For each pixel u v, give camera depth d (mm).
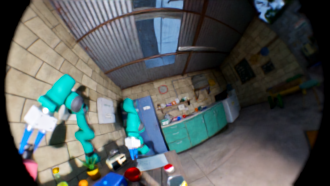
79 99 178
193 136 1364
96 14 303
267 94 664
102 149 531
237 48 1463
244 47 1161
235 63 1812
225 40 1359
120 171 221
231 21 729
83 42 492
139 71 1807
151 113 1609
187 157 975
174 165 308
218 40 1366
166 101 2155
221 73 2710
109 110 1049
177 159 378
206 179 292
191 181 345
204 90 2343
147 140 1357
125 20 612
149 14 666
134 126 411
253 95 1223
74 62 412
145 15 662
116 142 951
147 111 1620
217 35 1205
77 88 480
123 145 1110
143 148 598
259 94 969
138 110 1612
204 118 1529
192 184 291
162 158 431
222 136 1118
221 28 978
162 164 340
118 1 315
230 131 1082
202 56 1938
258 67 883
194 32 1123
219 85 2462
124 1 350
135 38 974
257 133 379
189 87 2352
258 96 1010
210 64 2504
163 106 1976
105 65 1168
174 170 250
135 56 1348
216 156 633
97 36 587
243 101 1705
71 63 360
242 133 704
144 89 2253
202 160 710
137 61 1408
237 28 873
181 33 1125
